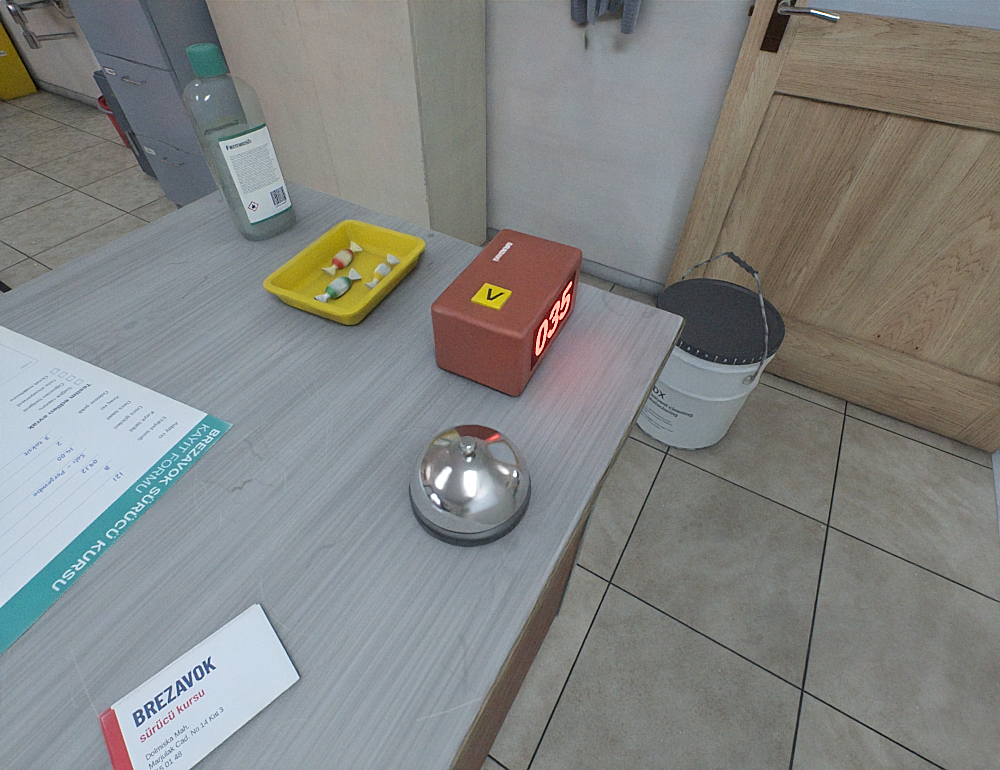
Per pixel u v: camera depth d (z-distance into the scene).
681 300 1.379
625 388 0.421
